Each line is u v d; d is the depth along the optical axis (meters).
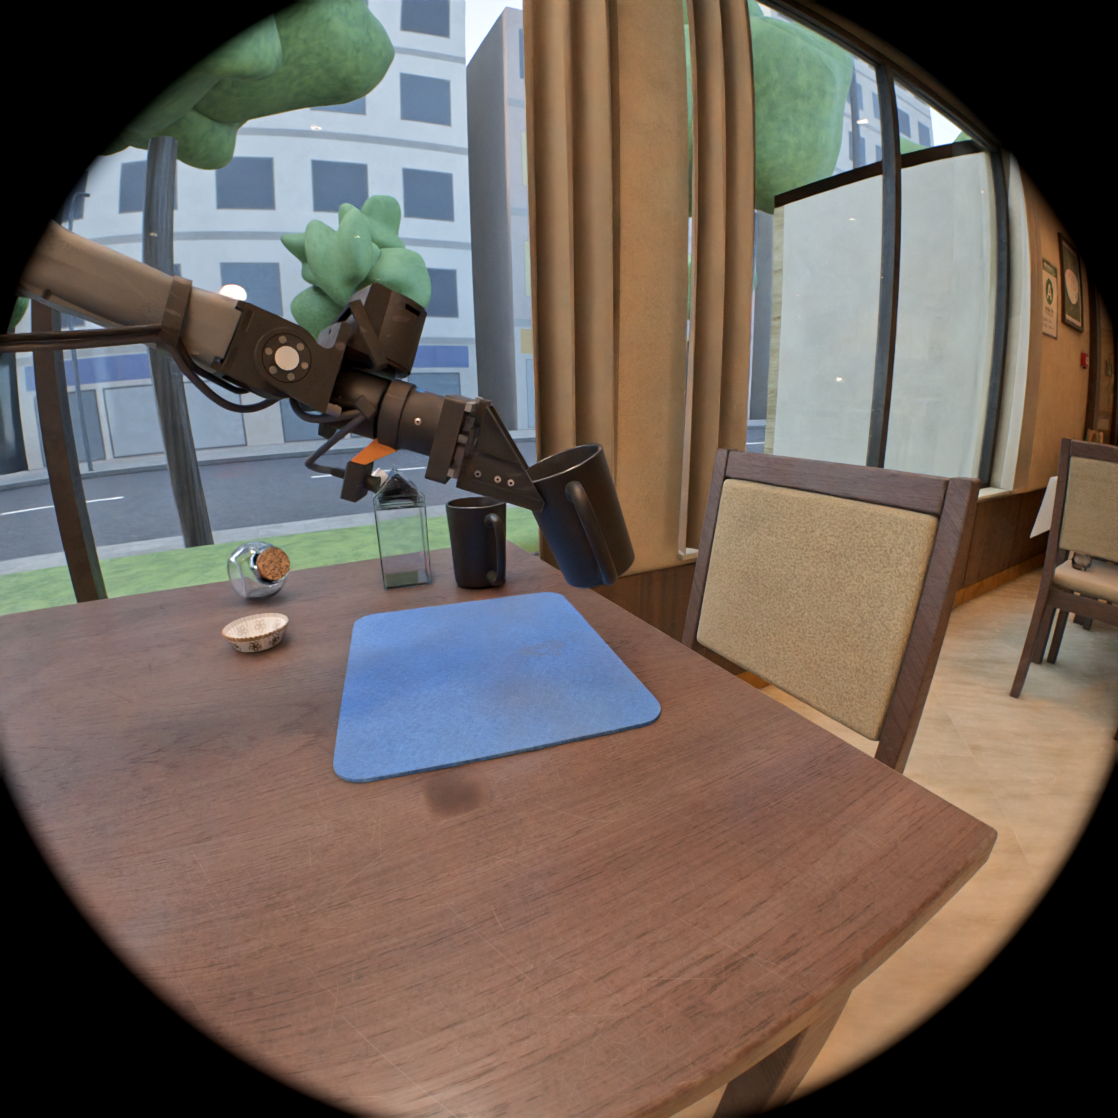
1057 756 1.336
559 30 0.952
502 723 0.427
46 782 0.334
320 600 0.715
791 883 0.273
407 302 0.440
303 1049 0.187
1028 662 1.626
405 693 0.474
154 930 0.234
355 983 0.222
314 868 0.289
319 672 0.520
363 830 0.320
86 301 0.301
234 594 0.742
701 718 0.433
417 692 0.476
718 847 0.302
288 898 0.267
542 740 0.405
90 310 0.307
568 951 0.241
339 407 0.418
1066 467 1.432
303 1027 0.197
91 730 0.407
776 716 0.431
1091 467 1.359
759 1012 0.205
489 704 0.455
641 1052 0.192
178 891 0.263
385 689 0.481
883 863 0.278
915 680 0.619
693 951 0.238
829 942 0.235
